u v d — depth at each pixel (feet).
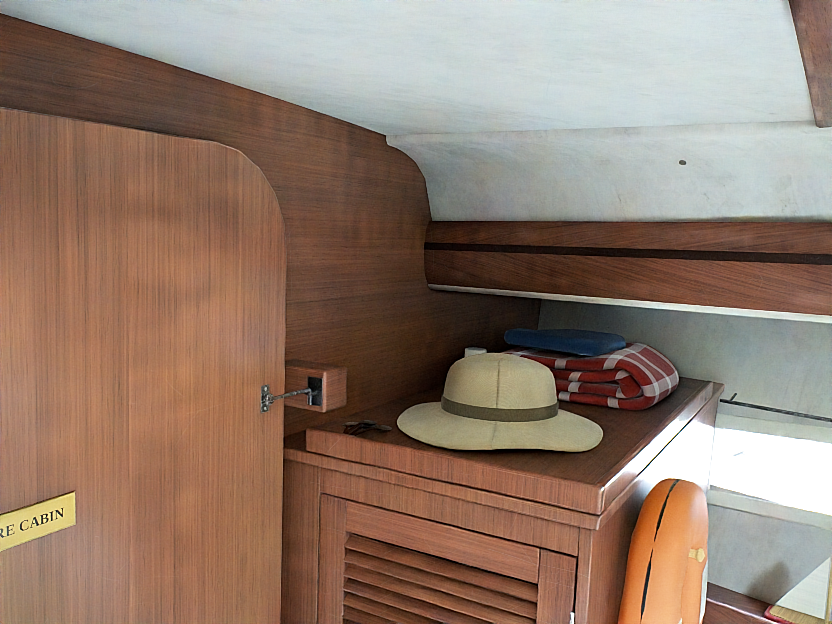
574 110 3.130
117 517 2.615
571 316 6.538
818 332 5.222
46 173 2.277
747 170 3.440
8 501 2.262
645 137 3.344
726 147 3.312
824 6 1.598
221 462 3.036
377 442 3.318
